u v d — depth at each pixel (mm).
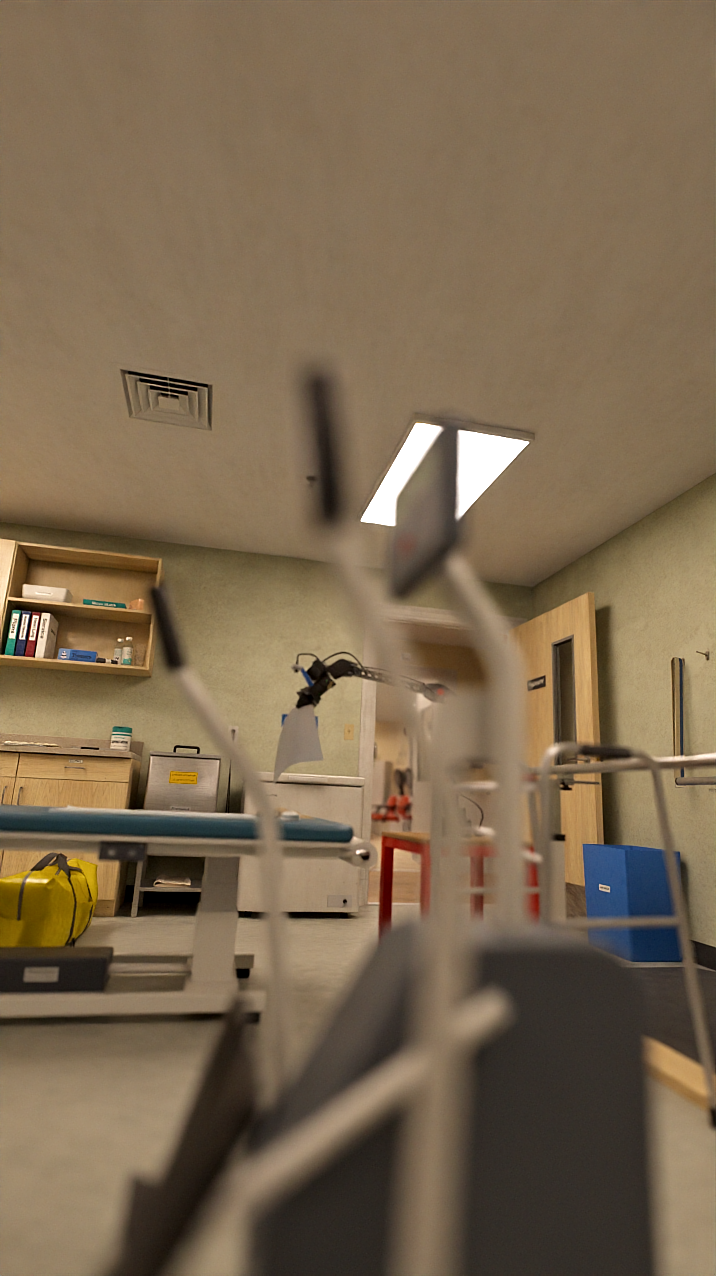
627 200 1940
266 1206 663
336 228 2083
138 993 2078
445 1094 491
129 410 3148
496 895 845
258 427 3236
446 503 813
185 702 4579
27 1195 1176
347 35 1554
